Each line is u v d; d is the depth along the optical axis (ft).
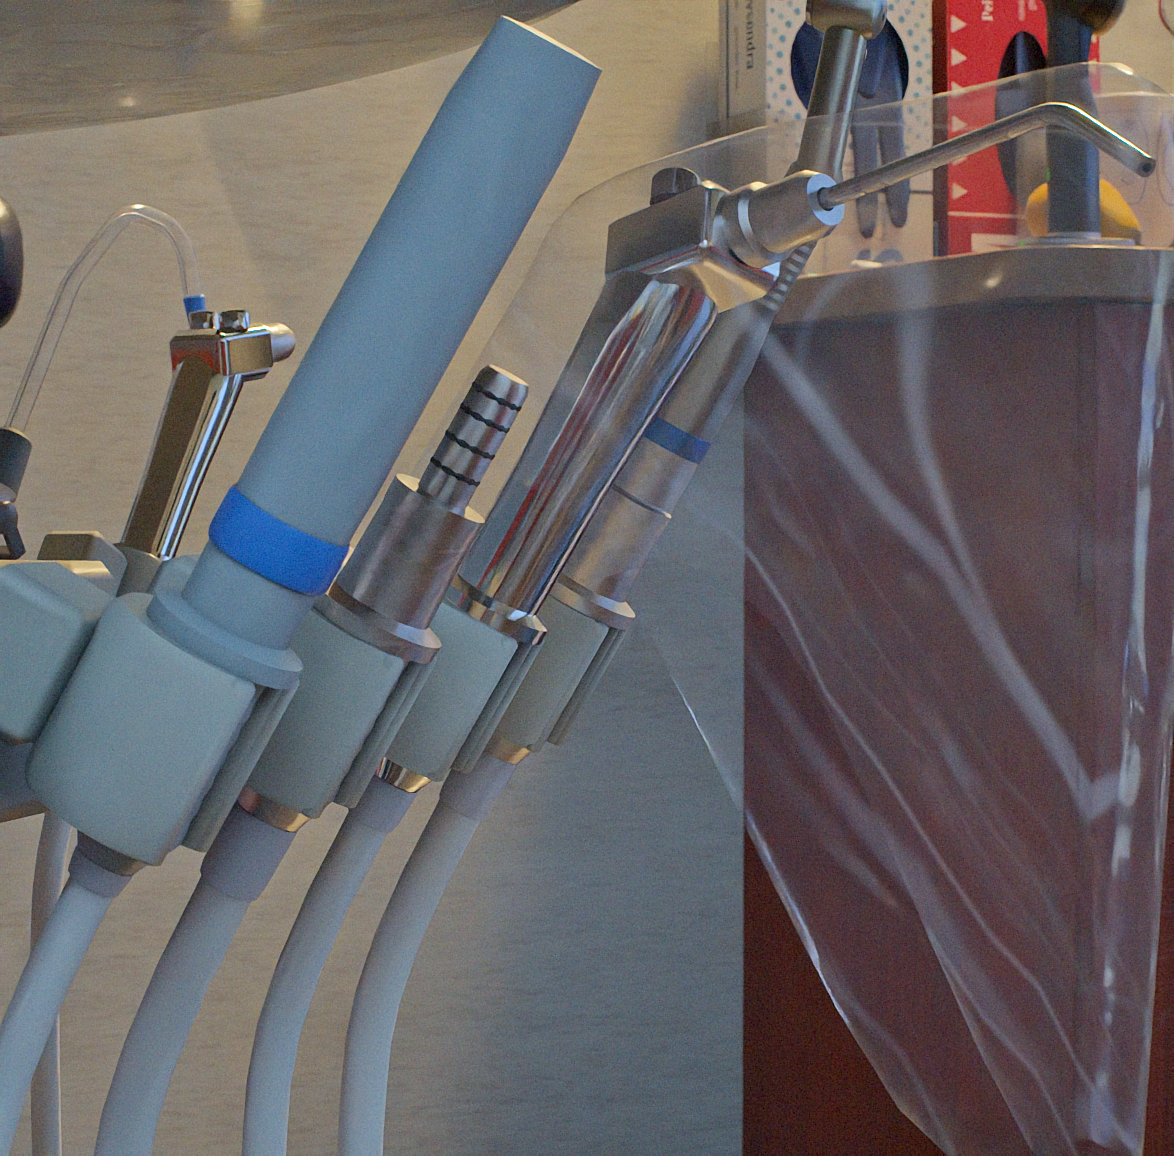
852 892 7.188
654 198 1.857
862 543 7.120
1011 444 6.493
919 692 6.880
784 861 7.515
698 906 7.689
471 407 1.646
